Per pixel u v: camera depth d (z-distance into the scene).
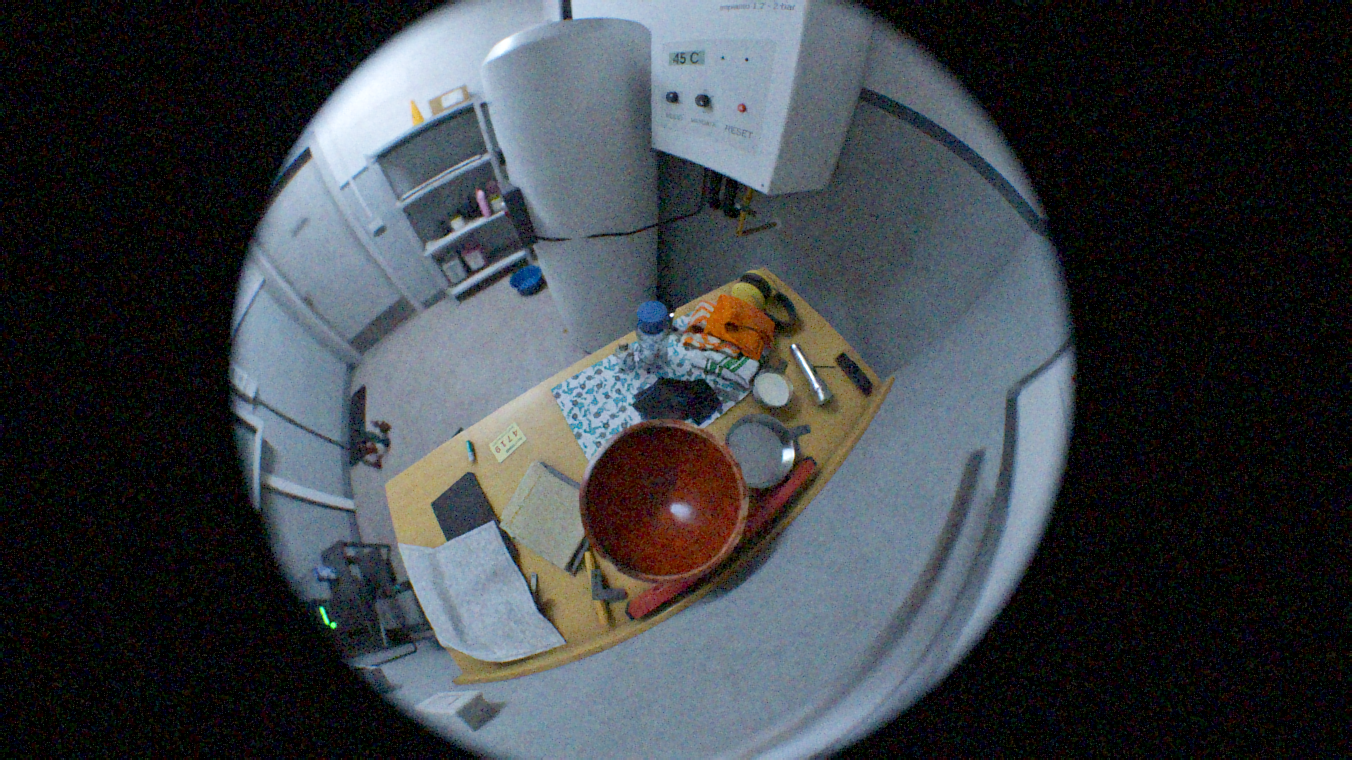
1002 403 0.101
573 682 0.184
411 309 1.903
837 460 0.427
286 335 0.667
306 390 0.866
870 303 0.560
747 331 0.554
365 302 1.445
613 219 0.824
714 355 0.560
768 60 0.191
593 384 0.564
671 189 1.020
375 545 0.798
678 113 0.416
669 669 0.167
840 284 0.622
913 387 0.375
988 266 0.202
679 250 1.260
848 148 0.359
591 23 0.236
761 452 0.480
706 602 0.297
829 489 0.376
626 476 0.375
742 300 0.614
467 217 1.635
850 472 0.361
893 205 0.357
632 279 1.130
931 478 0.159
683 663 0.169
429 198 1.276
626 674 0.181
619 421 0.523
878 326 0.567
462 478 0.441
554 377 0.576
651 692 0.133
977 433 0.124
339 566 0.443
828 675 0.065
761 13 0.111
